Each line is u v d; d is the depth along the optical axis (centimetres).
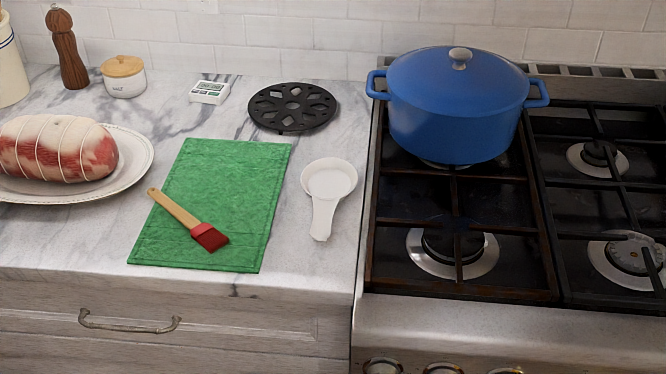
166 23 144.7
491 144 118.6
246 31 143.9
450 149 118.0
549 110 142.5
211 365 118.4
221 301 106.6
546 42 138.5
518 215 118.1
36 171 115.6
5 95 138.4
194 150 127.5
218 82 144.4
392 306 97.7
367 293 99.9
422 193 122.8
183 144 129.0
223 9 141.2
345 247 107.3
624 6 132.1
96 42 149.6
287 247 107.3
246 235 108.9
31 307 114.0
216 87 142.5
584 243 112.6
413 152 122.3
